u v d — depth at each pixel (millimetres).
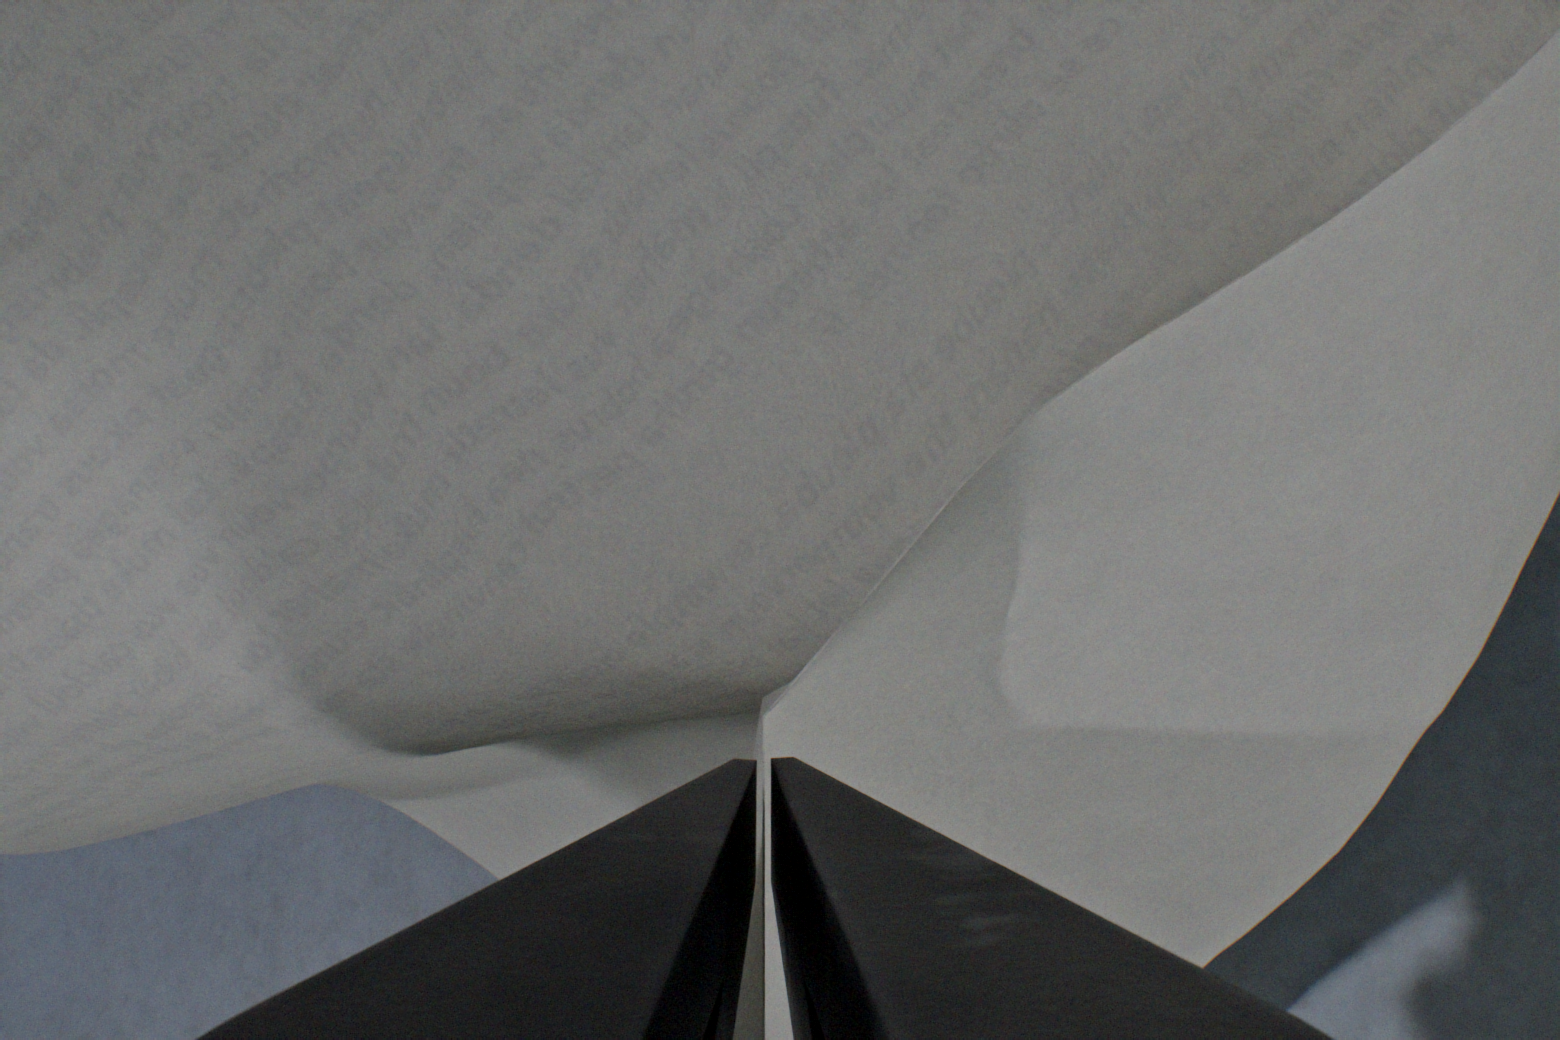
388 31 188
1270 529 157
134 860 593
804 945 127
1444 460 159
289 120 187
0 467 191
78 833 253
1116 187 190
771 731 152
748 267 191
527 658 202
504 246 191
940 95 191
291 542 196
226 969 558
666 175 191
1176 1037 91
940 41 191
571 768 336
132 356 189
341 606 199
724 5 191
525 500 194
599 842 122
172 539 196
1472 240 142
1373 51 188
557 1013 95
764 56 191
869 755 164
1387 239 137
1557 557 389
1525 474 167
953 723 165
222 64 185
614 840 122
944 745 167
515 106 190
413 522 195
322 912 544
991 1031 93
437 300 191
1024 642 159
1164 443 145
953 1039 92
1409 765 394
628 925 108
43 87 181
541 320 191
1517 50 182
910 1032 93
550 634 200
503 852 393
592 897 112
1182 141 190
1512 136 137
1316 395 147
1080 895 192
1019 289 190
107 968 586
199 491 194
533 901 111
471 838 393
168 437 192
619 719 217
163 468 193
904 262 190
